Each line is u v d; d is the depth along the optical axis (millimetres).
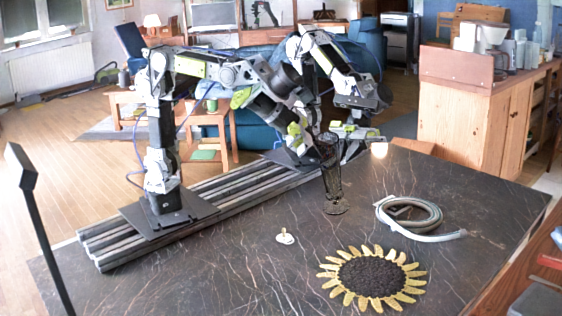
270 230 1184
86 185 3187
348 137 1192
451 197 1291
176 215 1169
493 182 1361
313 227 1187
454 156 2326
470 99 2145
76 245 1137
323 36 1338
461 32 2201
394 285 933
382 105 1173
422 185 1377
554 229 863
